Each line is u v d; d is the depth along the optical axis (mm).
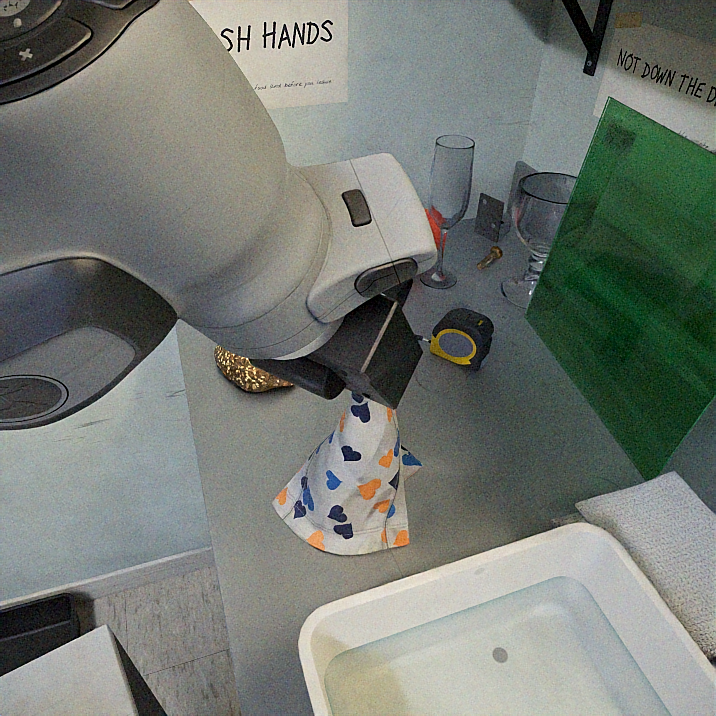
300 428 647
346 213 268
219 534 542
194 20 164
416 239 263
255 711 426
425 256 266
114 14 142
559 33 846
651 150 571
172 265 196
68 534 1234
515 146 984
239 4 714
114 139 150
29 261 173
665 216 558
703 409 524
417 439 636
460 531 548
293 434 640
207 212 184
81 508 1196
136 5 146
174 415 1118
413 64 836
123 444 1122
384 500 529
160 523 1312
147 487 1222
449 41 832
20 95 136
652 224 575
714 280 503
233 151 180
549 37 869
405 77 845
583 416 666
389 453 506
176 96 156
